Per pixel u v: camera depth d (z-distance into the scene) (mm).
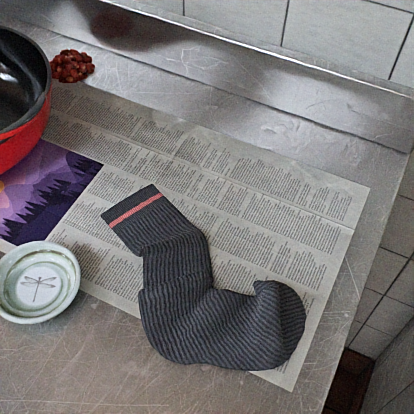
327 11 658
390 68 678
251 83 712
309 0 658
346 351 1336
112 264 582
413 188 817
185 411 492
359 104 656
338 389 1402
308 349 528
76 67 754
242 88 727
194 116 718
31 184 646
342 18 656
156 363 518
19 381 506
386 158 677
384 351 1252
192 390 503
